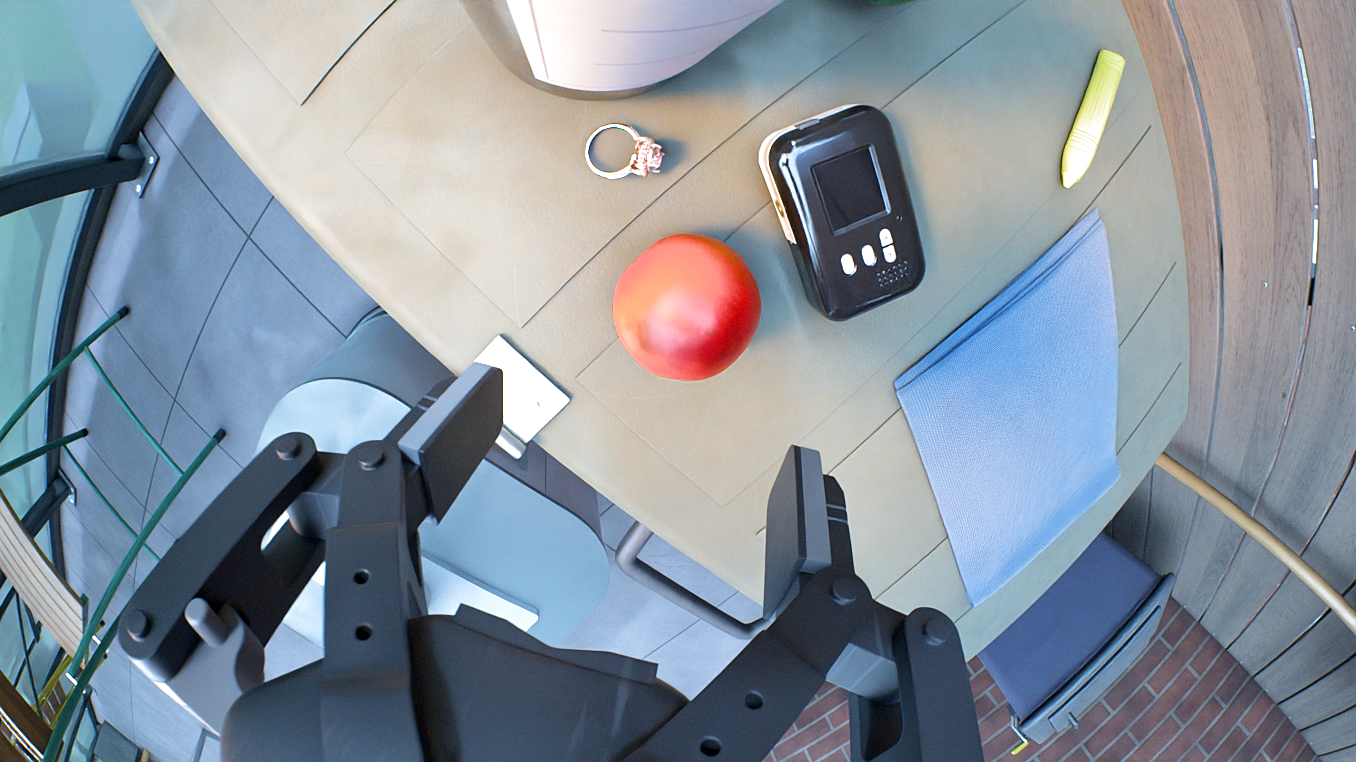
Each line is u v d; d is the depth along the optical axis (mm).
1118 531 947
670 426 240
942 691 64
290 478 69
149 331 523
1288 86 121
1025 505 351
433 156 166
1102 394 325
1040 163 233
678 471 254
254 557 59
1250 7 111
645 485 252
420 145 163
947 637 72
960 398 277
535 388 214
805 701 57
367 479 76
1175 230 295
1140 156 251
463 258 186
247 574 57
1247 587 457
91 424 508
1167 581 568
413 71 151
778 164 180
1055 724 643
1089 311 284
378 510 71
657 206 199
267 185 151
